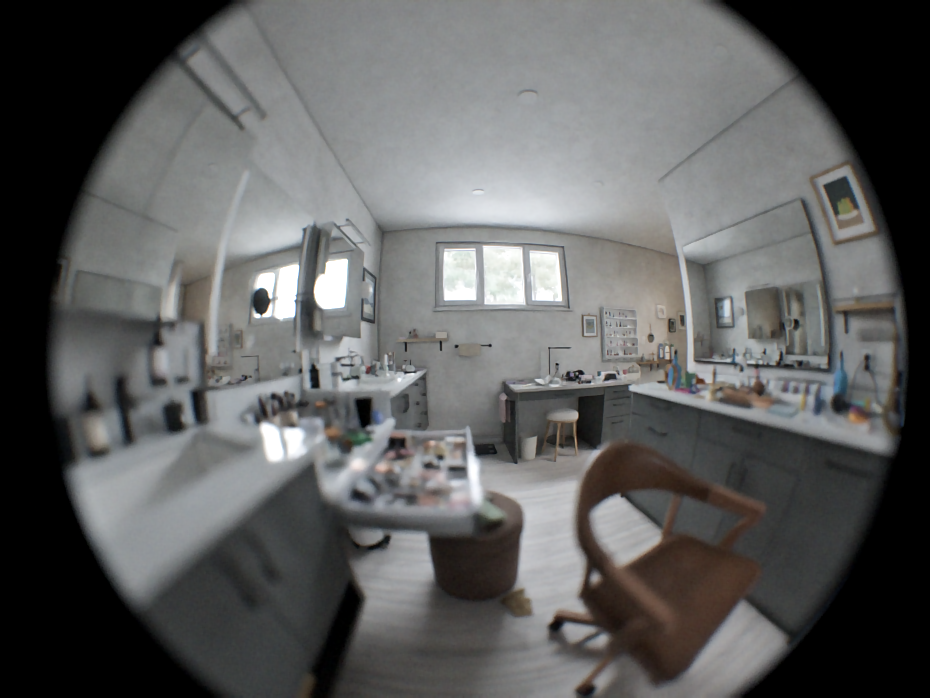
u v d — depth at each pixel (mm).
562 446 2743
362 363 2063
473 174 1873
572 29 384
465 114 1134
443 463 1017
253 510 267
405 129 1226
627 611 330
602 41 408
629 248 3137
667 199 1502
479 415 3044
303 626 227
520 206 2453
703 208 1139
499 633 594
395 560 1062
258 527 262
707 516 699
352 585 532
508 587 848
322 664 213
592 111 978
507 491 1906
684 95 536
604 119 1023
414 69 704
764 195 563
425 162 1653
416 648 493
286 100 565
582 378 2779
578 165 1623
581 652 420
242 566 180
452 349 3003
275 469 347
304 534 397
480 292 3031
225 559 153
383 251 2913
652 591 355
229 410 662
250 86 296
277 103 520
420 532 598
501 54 626
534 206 2435
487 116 1156
